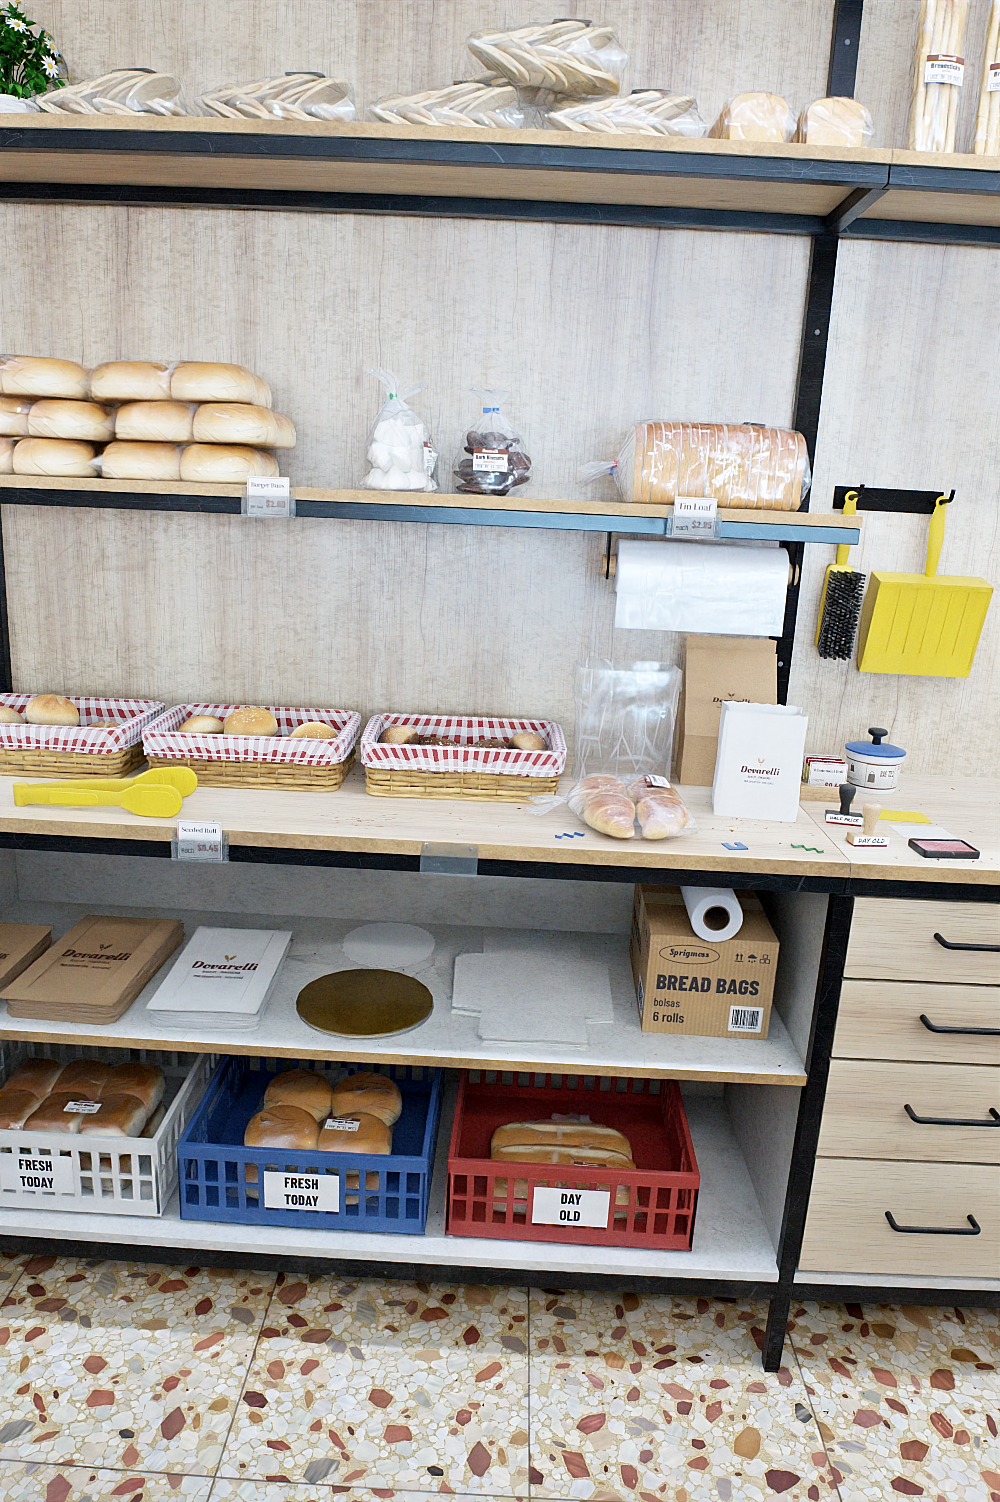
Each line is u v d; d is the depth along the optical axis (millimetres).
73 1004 1522
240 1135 1820
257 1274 1773
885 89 1609
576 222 1670
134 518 1806
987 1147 1504
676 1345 1664
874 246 1667
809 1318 1732
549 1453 1459
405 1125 1876
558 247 1680
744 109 1364
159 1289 1726
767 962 1551
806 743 1878
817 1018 1458
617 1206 1581
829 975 1440
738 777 1549
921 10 1356
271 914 1963
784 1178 1584
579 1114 1936
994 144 1391
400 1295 1743
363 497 1476
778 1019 1652
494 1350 1638
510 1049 1524
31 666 1876
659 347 1715
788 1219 1542
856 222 1612
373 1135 1655
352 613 1838
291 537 1808
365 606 1835
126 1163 1657
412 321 1714
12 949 1681
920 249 1666
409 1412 1515
